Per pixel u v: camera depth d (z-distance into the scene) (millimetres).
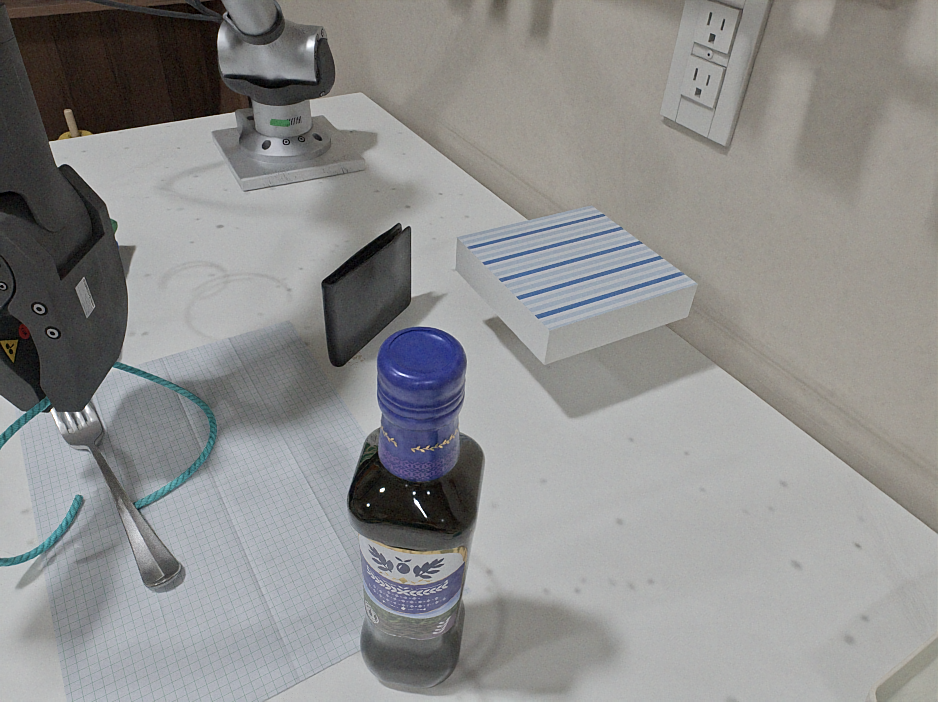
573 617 404
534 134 732
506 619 401
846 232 470
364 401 533
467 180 826
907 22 400
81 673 366
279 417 515
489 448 502
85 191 405
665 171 592
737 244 550
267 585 410
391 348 247
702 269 589
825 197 475
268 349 573
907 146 421
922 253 432
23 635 381
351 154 831
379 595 314
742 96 503
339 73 1122
